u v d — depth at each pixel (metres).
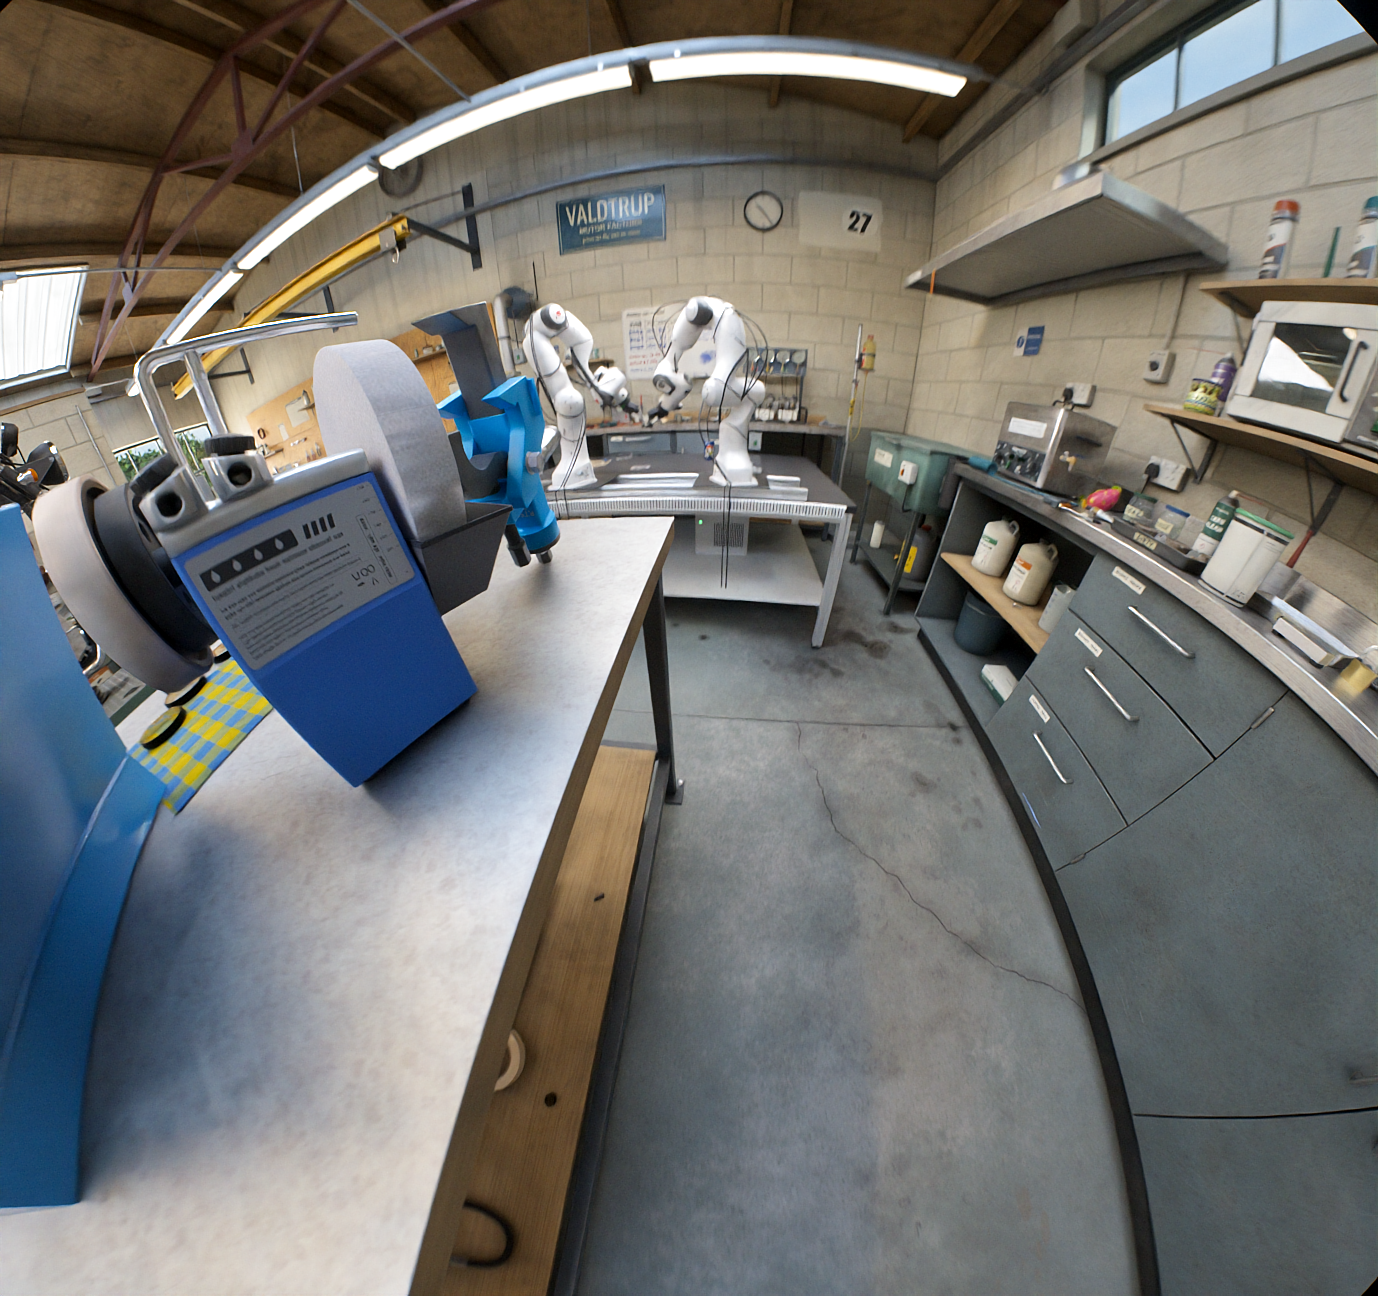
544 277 2.099
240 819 0.175
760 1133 0.435
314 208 0.876
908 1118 0.406
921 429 2.282
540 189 1.589
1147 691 0.482
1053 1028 0.450
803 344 2.278
